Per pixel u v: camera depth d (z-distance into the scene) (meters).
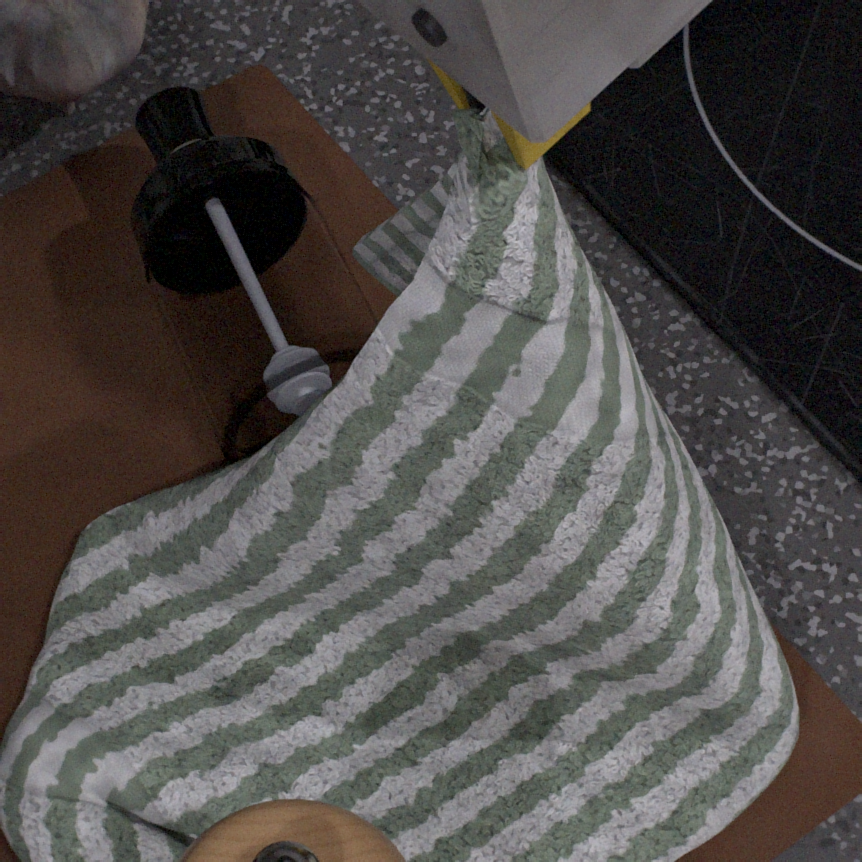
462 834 0.544
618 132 0.697
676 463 0.501
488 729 0.567
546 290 0.441
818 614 0.605
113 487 0.625
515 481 0.475
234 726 0.564
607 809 0.550
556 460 0.470
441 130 0.704
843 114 0.703
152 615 0.587
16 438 0.635
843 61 0.717
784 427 0.641
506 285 0.436
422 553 0.508
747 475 0.631
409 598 0.538
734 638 0.523
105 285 0.667
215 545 0.540
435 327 0.444
